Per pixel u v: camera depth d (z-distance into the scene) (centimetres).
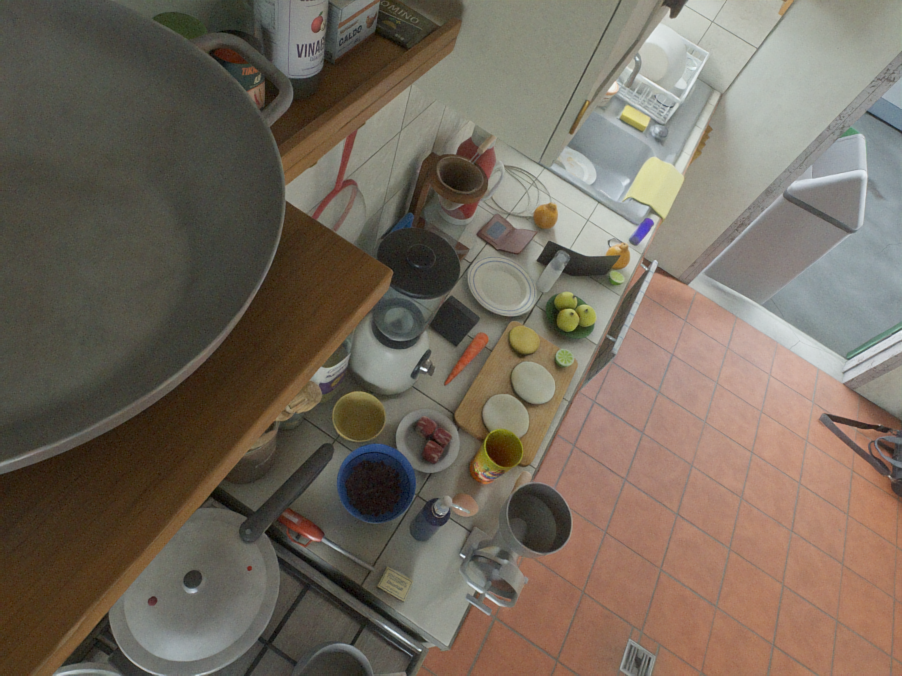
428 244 98.9
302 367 29.3
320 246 33.5
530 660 188.8
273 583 86.7
